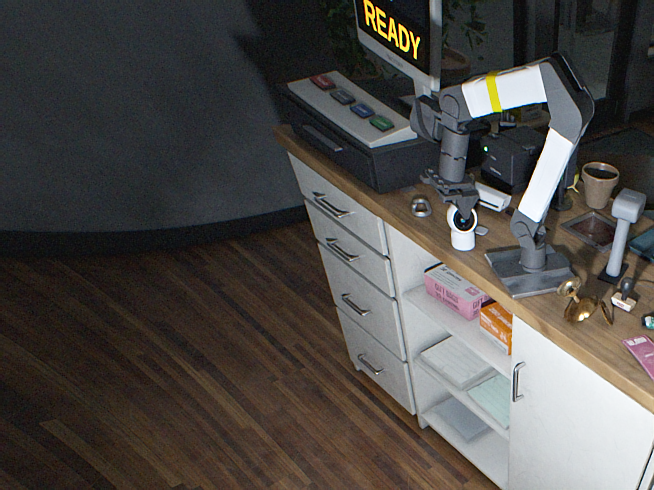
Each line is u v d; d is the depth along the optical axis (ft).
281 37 8.407
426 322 5.956
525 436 5.102
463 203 4.078
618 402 3.855
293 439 6.679
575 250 4.642
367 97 4.927
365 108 4.782
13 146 7.599
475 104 3.430
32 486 5.944
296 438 6.695
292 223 9.705
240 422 6.735
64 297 7.668
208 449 6.421
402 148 4.673
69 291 7.752
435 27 4.519
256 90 8.453
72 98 7.620
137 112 7.888
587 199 5.139
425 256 5.394
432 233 4.490
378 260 5.225
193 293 8.129
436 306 5.370
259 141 8.743
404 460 6.707
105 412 6.588
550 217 4.952
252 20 8.167
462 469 6.741
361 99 4.902
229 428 6.654
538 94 3.274
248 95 8.420
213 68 8.101
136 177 8.134
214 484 6.134
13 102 7.477
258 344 7.650
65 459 6.158
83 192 7.973
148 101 7.898
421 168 4.926
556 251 4.587
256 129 8.650
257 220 9.267
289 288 8.542
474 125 5.203
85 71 7.589
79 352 7.114
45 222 7.964
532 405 4.705
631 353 3.843
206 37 7.970
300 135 5.100
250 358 7.455
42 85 7.505
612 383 3.776
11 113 7.501
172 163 8.258
